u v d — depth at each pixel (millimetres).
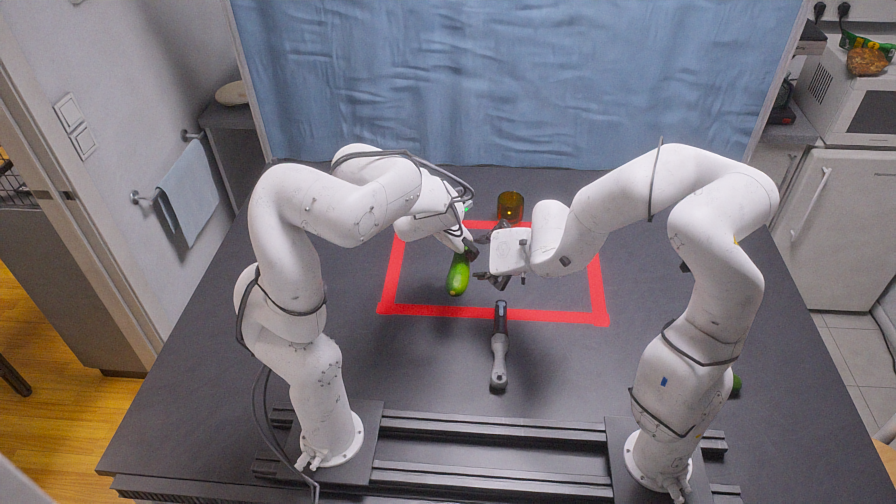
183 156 1950
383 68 1684
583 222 900
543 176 1838
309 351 900
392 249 1596
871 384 2234
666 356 760
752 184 732
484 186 1805
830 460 1111
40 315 2606
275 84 1763
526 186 1800
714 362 745
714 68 1595
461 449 1149
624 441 1104
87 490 1989
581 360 1303
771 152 2023
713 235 680
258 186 778
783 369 1271
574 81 1666
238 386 1272
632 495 1026
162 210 1961
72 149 1511
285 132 1881
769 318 1381
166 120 1961
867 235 2173
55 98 1458
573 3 1518
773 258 1535
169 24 1952
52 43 1439
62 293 1974
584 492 1038
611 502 1047
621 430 1122
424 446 1156
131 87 1764
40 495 161
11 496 152
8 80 1313
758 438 1150
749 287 700
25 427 2178
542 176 1838
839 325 2458
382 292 1475
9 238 1803
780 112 1977
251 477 1114
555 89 1691
